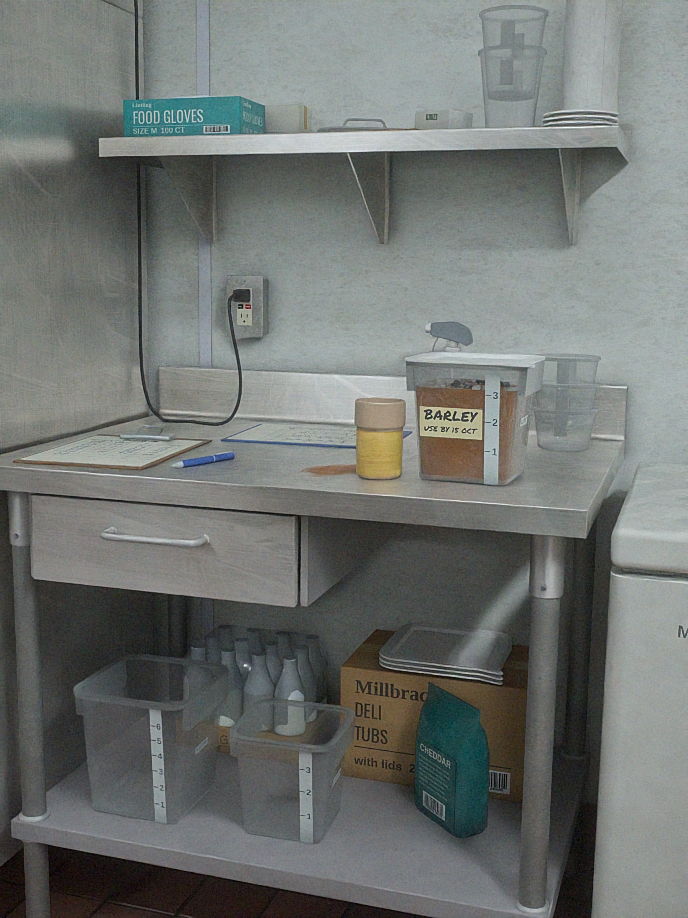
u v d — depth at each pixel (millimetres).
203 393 2457
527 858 1709
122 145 2126
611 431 2202
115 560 1802
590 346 2214
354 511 1651
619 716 1620
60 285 2118
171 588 1779
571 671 2237
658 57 2093
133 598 2477
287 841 1921
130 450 1965
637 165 2134
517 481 1751
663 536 1558
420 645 2197
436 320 2300
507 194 2216
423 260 2288
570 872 2306
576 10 1995
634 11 2093
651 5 2082
